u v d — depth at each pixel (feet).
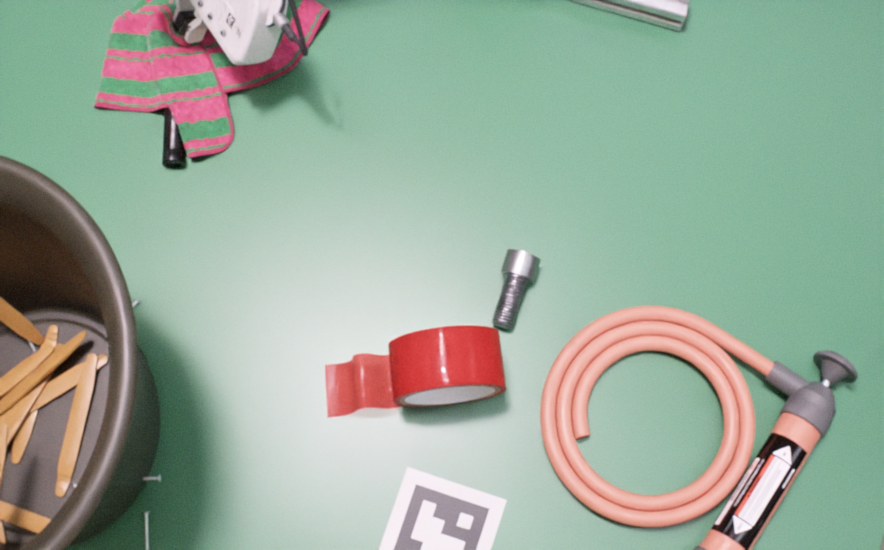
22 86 2.981
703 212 2.827
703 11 3.018
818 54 2.973
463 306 2.757
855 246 2.792
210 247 2.817
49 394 2.662
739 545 2.434
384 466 2.635
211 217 2.843
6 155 2.914
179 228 2.835
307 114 2.931
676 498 2.523
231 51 2.654
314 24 2.977
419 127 2.914
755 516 2.453
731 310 2.743
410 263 2.795
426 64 2.973
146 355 2.730
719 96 2.933
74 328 2.734
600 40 2.990
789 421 2.538
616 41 2.989
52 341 2.719
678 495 2.526
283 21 2.534
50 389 2.666
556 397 2.649
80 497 1.858
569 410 2.628
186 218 2.844
